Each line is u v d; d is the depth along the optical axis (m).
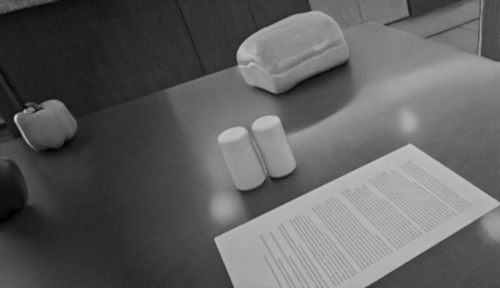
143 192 0.746
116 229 0.667
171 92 1.143
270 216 0.636
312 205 0.642
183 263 0.580
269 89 1.020
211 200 0.694
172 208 0.692
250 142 0.690
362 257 0.539
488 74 0.936
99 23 2.432
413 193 0.630
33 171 0.877
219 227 0.633
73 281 0.583
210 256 0.583
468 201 0.597
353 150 0.757
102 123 1.035
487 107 0.814
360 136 0.794
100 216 0.704
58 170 0.864
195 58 2.728
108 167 0.842
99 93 2.519
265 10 2.849
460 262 0.508
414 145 0.740
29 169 0.887
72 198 0.765
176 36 2.643
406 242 0.549
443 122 0.791
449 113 0.816
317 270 0.532
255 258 0.566
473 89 0.886
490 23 1.418
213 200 0.693
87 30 2.413
